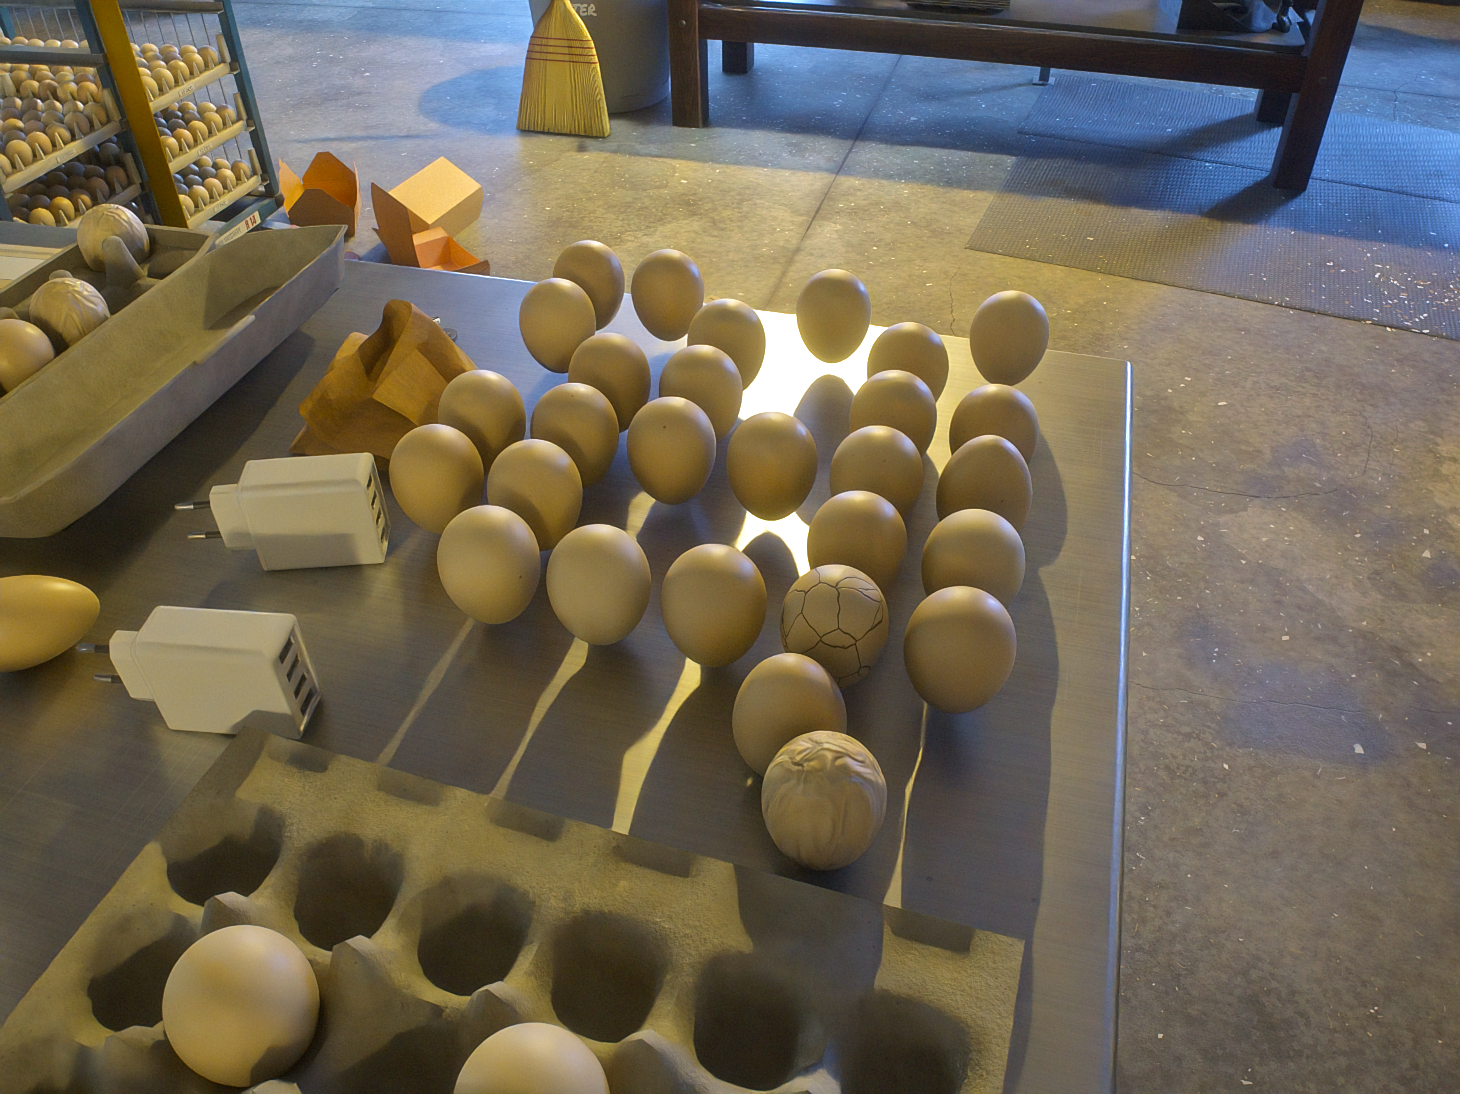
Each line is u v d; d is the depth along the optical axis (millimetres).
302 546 516
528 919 363
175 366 652
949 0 2952
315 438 598
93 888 395
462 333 697
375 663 481
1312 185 2992
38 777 433
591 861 377
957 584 453
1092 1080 341
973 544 449
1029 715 455
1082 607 503
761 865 403
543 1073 286
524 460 491
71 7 2304
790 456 507
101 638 493
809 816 364
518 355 675
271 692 426
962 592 423
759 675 404
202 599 512
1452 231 2777
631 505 563
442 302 728
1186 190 2958
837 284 616
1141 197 2920
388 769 408
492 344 686
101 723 455
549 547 516
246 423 623
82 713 459
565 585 445
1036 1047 349
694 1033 338
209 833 394
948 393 639
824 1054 325
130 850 407
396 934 357
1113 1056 348
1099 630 492
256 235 722
